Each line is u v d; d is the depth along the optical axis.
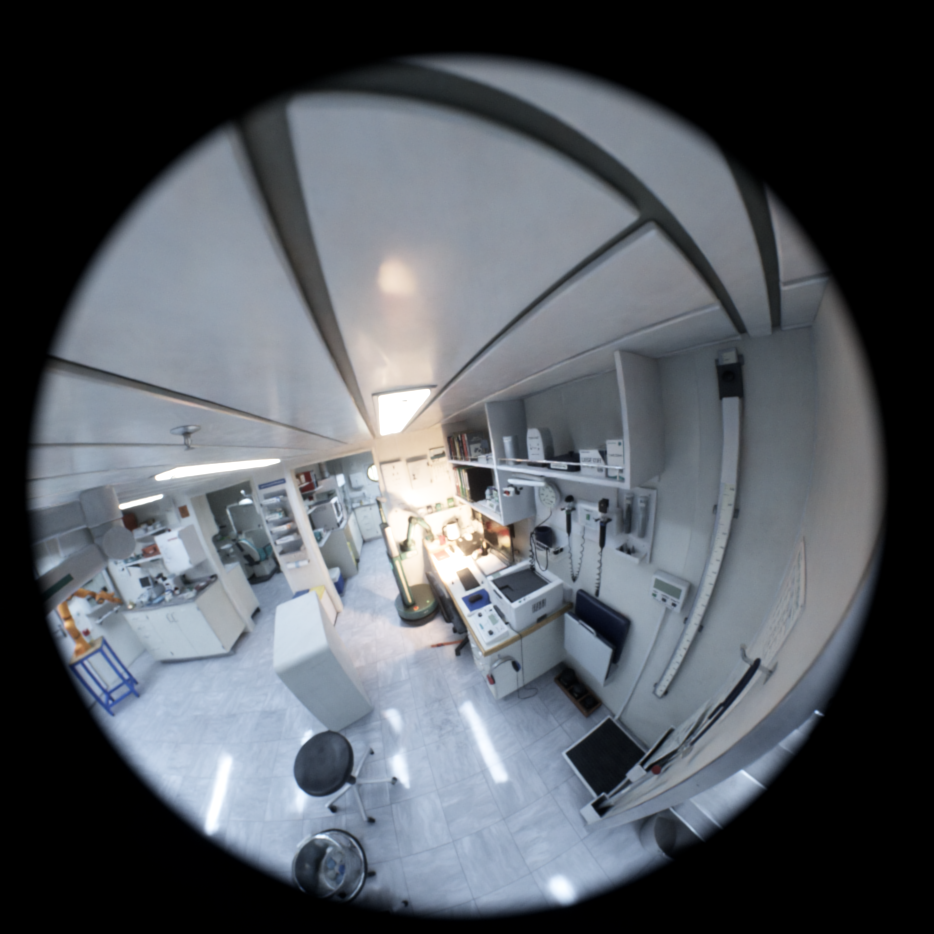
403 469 2.537
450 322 0.297
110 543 0.151
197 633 1.446
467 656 1.731
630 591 0.849
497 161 0.069
